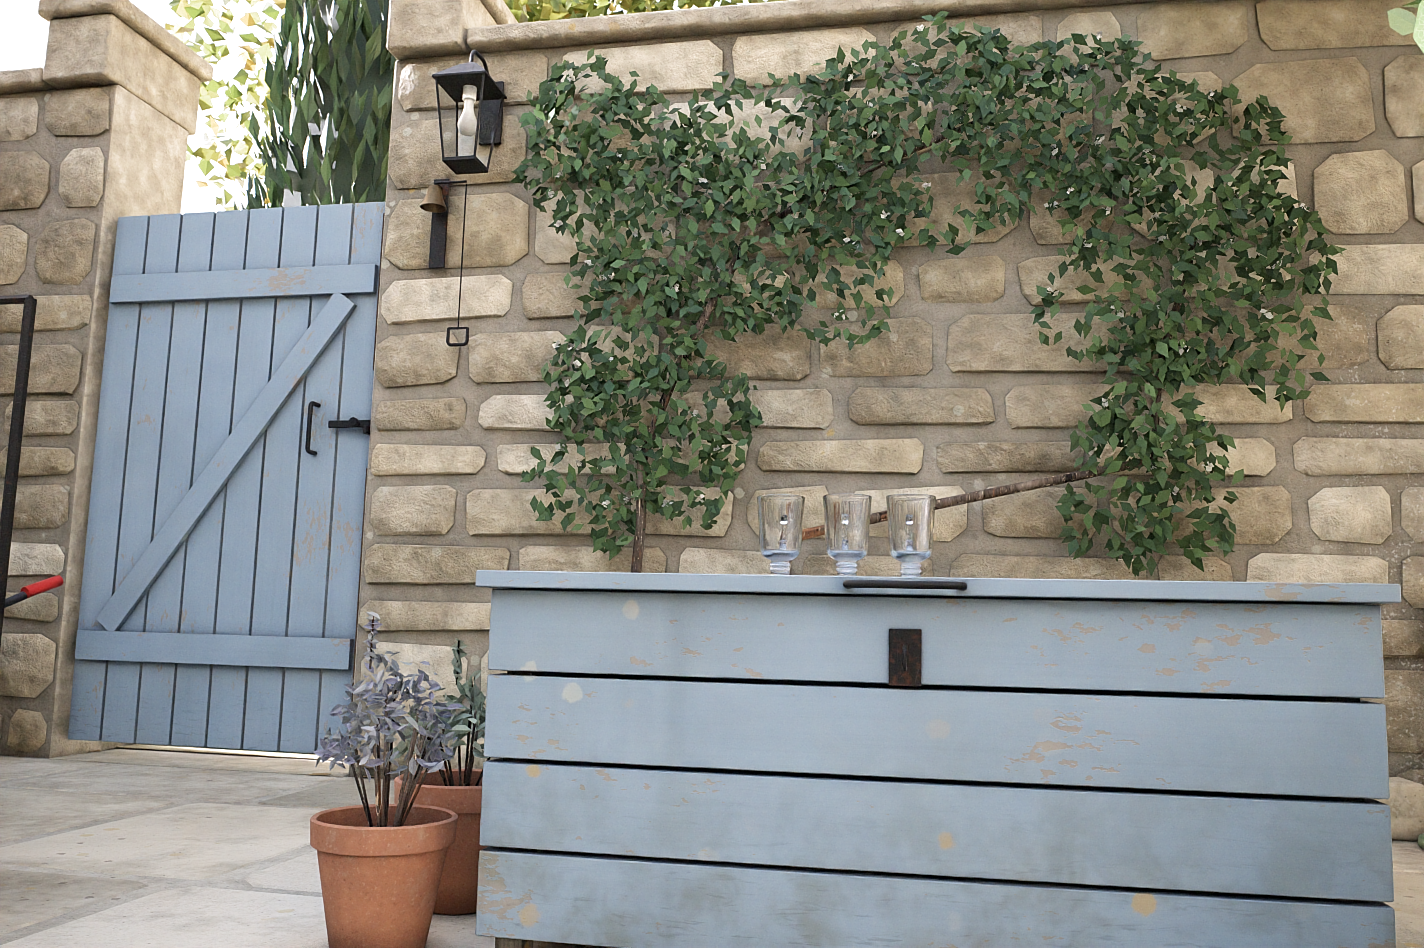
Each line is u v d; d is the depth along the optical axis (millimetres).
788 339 3112
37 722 3412
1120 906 1301
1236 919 1275
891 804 1365
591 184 3309
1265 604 1315
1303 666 1298
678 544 3113
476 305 3312
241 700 3354
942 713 1368
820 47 3212
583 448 3083
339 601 3336
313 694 3312
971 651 1372
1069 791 1330
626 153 3206
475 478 3254
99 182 3633
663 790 1421
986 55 3010
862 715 1386
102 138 3668
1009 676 1359
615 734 1442
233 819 2478
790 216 3052
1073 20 3082
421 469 3275
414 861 1490
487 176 3358
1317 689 1292
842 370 3080
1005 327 3009
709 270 3075
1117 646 1340
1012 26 3116
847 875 1365
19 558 3500
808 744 1394
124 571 3489
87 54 3650
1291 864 1272
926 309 3068
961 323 3033
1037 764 1339
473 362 3285
